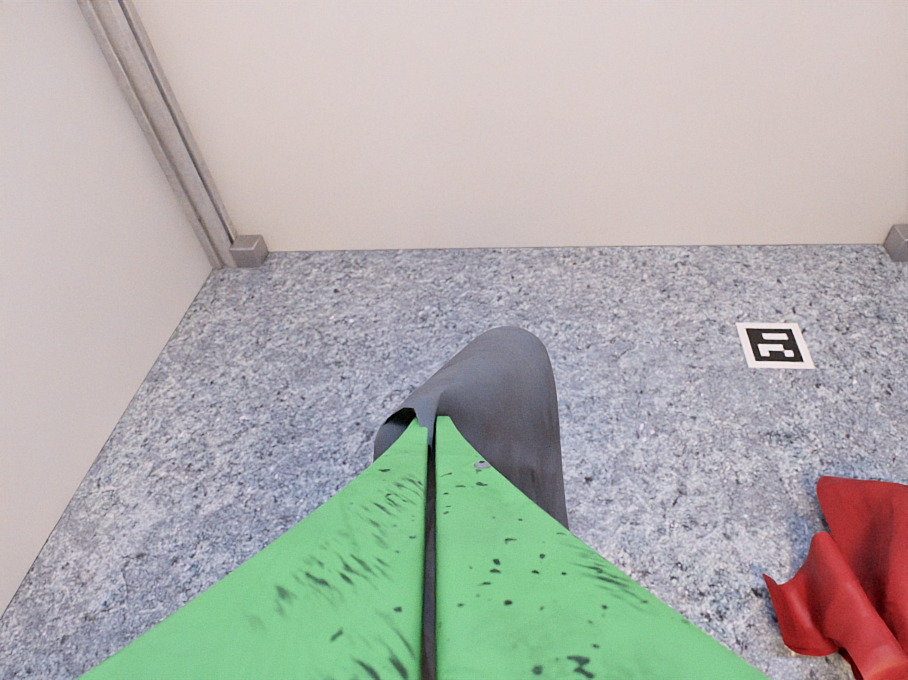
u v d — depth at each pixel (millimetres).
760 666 427
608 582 76
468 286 773
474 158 726
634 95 644
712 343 658
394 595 72
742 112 644
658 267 761
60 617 508
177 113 710
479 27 610
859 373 606
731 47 595
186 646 61
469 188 759
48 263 568
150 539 556
